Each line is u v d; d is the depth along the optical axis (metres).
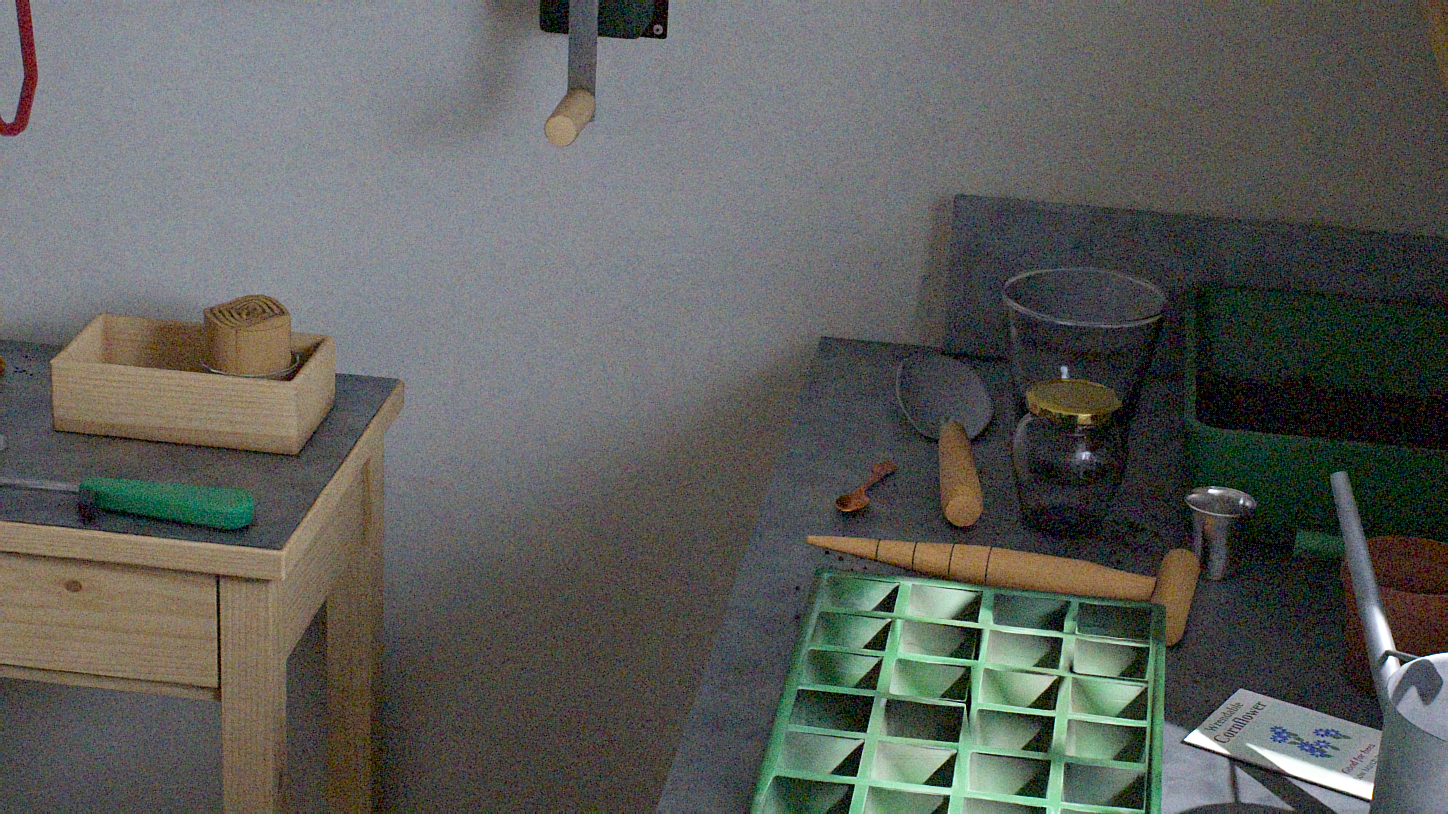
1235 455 2.051
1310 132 2.328
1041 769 1.669
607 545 2.544
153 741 2.680
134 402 2.350
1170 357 2.371
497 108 2.418
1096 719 1.715
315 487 2.291
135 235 2.505
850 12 2.348
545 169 2.431
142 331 2.445
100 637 2.249
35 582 2.240
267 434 2.343
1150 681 1.762
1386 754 1.572
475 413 2.518
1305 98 2.319
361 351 2.512
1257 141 2.337
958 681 1.774
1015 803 1.620
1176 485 2.170
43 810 2.725
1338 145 2.329
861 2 2.343
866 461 2.184
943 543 1.993
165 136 2.469
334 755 2.599
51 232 2.516
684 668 2.576
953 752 1.673
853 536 2.058
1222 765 1.775
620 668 2.585
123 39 2.445
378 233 2.472
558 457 2.521
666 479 2.514
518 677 2.602
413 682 2.619
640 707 2.596
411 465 2.544
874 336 2.441
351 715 2.582
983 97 2.356
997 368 2.374
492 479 2.538
